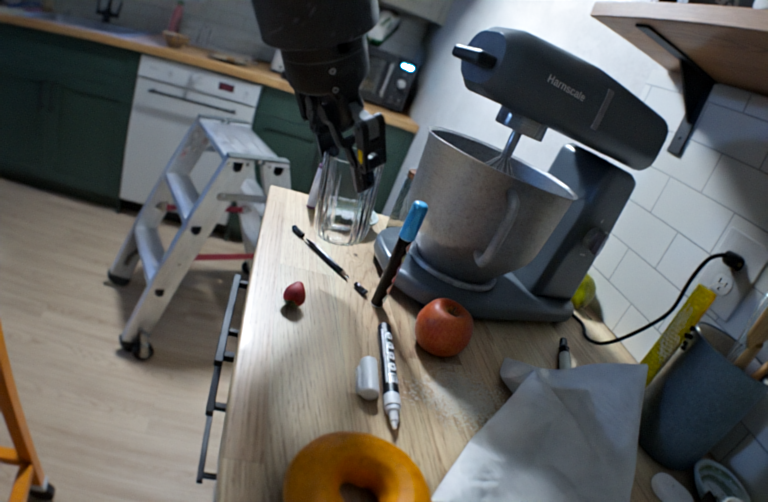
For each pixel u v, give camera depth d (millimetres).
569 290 630
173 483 971
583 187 568
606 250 747
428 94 2015
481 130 1389
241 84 1777
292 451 282
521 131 490
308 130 1948
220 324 1616
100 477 882
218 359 465
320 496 222
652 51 617
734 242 495
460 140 622
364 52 332
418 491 248
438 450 331
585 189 564
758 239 462
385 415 348
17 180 1809
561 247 584
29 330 1152
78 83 1610
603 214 564
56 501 763
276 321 405
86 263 1566
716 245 527
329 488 230
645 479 368
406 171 2034
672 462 388
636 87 757
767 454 369
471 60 434
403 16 2293
